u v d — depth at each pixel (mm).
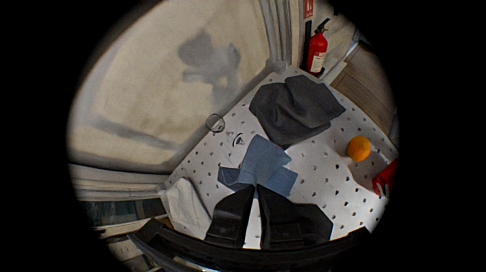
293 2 175
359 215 129
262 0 159
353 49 779
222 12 165
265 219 80
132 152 318
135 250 925
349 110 217
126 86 175
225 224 54
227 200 72
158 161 453
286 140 243
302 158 251
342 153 205
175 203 360
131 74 166
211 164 352
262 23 231
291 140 242
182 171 394
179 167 406
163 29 137
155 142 368
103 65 102
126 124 239
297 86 288
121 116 213
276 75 352
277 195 78
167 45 173
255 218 251
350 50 806
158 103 273
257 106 307
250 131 332
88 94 107
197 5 127
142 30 111
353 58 774
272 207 58
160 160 458
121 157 291
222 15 172
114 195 208
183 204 330
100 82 118
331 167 211
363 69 687
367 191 139
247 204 76
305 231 143
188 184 337
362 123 189
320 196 203
